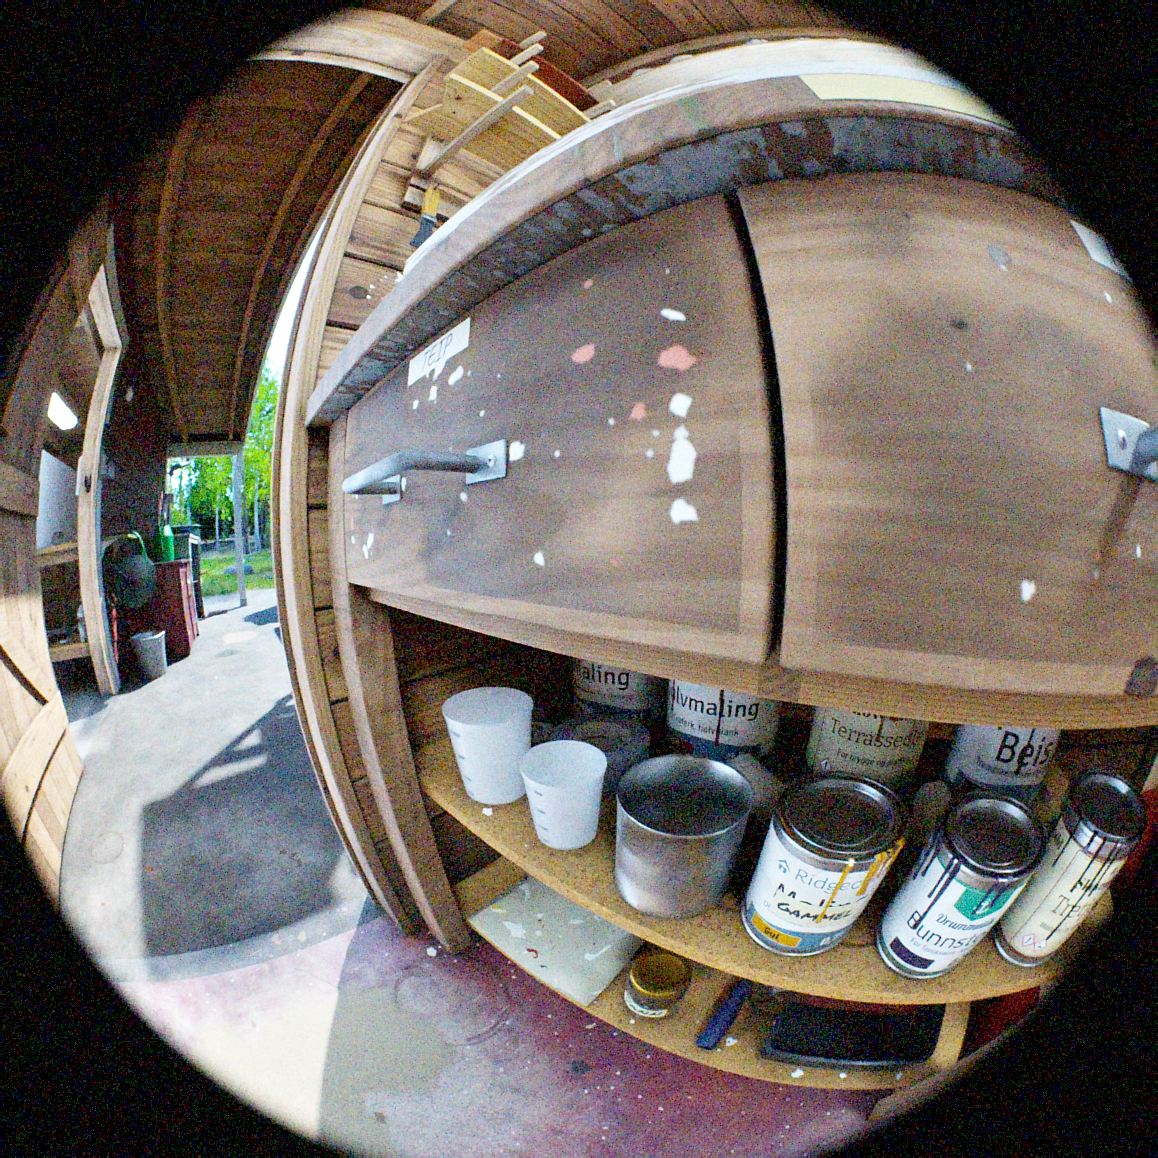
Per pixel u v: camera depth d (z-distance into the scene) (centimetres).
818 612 9.8
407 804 40.0
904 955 10.6
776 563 11.2
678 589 12.6
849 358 8.1
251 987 18.6
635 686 52.3
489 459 17.4
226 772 77.9
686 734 43.9
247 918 33.8
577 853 30.9
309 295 35.6
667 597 12.9
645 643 13.7
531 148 34.6
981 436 6.0
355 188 29.0
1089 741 18.9
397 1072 15.4
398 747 39.5
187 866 36.7
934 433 7.0
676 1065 21.4
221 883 38.6
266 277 118.9
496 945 40.6
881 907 17.3
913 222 5.1
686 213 9.9
